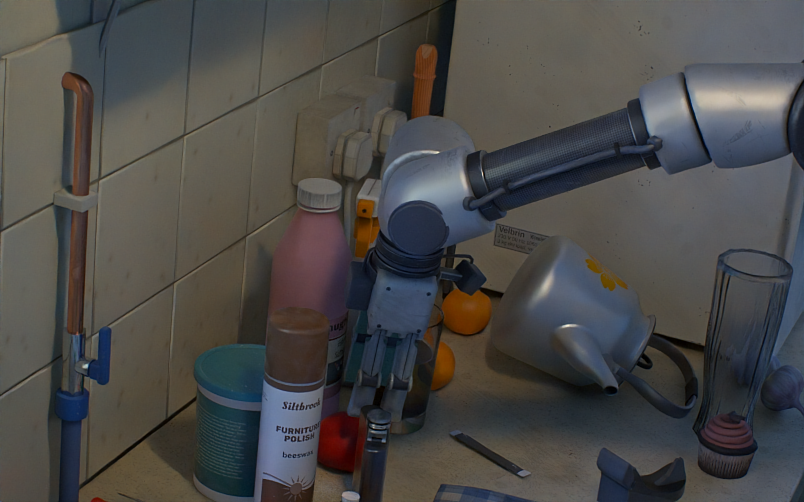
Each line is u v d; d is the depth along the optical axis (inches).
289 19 77.01
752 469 76.61
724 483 75.24
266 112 77.18
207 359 69.96
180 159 70.99
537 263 79.66
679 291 85.84
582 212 86.60
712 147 60.24
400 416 71.02
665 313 86.47
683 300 85.90
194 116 71.19
